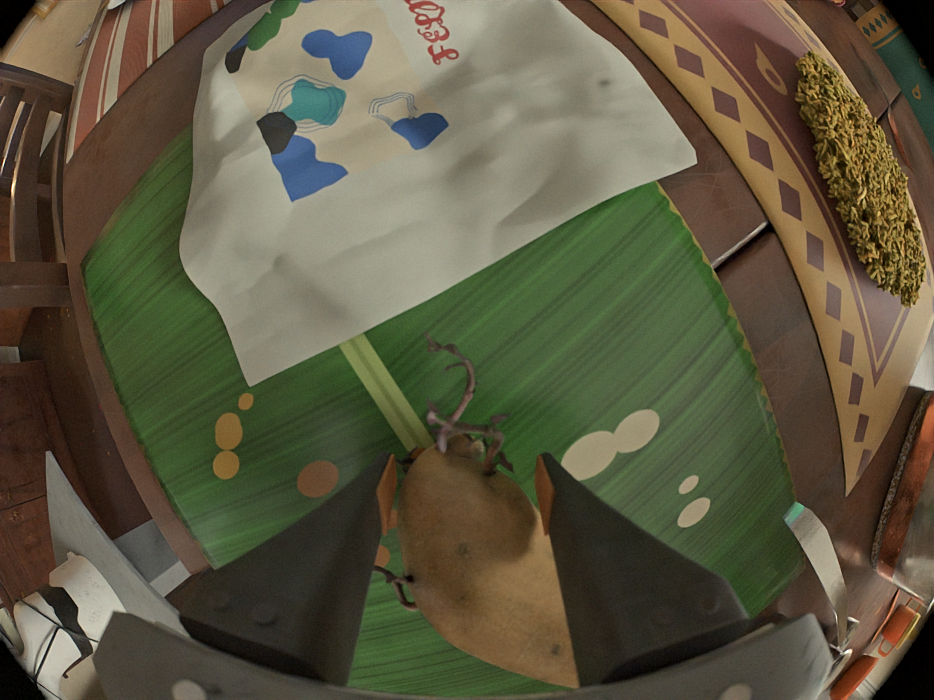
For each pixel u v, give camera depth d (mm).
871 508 135
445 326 146
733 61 137
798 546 138
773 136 137
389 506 109
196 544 152
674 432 142
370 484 100
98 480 977
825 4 121
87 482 983
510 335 145
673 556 62
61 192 261
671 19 138
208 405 151
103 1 166
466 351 146
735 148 139
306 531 75
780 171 137
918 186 124
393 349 147
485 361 146
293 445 149
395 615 149
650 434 143
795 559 138
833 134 109
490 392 146
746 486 140
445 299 146
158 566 419
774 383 141
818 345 139
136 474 156
